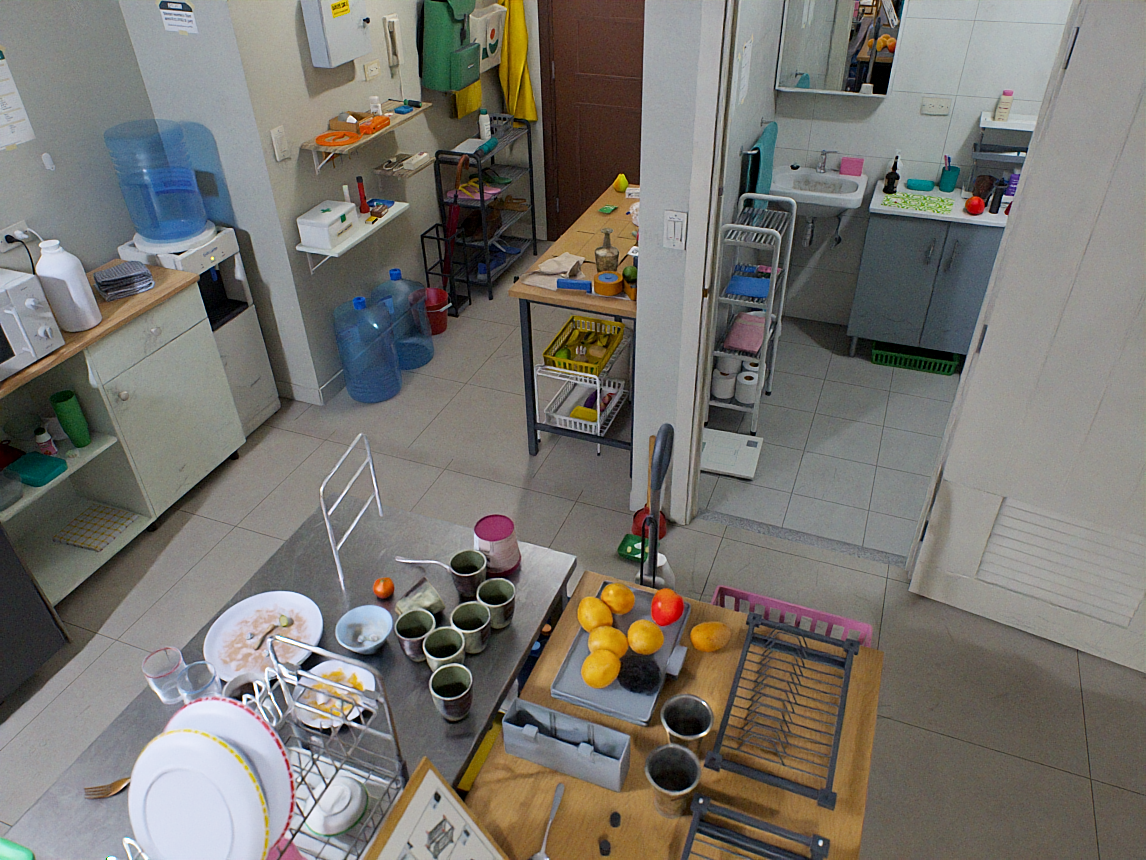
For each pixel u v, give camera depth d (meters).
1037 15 3.512
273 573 2.036
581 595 2.014
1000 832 2.318
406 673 1.793
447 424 3.888
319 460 3.688
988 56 3.651
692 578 3.087
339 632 1.825
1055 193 2.136
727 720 1.686
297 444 3.784
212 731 1.227
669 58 2.377
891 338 4.118
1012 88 3.683
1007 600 2.825
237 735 1.215
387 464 3.657
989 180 3.745
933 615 2.930
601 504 3.423
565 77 4.890
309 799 1.493
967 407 2.542
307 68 3.473
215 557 3.218
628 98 4.823
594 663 1.746
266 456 3.717
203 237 3.346
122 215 3.385
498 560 1.975
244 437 3.671
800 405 3.962
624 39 4.653
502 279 5.078
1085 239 2.156
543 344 4.454
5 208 2.947
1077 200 2.120
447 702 1.638
